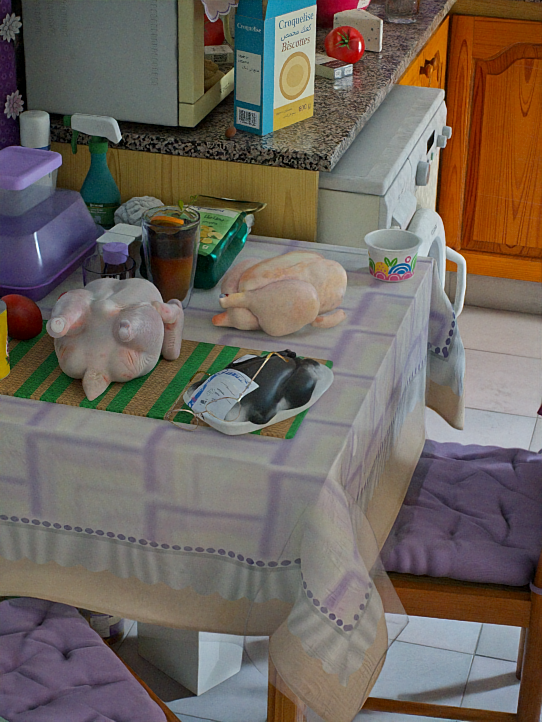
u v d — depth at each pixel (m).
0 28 2.557
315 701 2.046
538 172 3.948
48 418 2.080
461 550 2.290
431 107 3.033
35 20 2.674
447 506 2.414
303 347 2.289
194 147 2.668
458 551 2.294
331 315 2.328
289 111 2.739
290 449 2.019
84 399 2.121
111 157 2.723
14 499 2.124
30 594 2.145
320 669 2.022
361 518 2.260
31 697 1.960
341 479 2.087
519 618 2.278
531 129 3.903
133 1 2.610
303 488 1.979
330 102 2.878
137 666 2.801
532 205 3.991
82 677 1.996
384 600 2.300
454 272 4.205
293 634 2.010
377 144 2.820
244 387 2.028
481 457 2.545
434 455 2.539
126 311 2.133
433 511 2.385
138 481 2.050
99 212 2.668
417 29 3.368
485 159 3.971
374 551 2.281
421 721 2.680
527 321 4.154
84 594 2.147
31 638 2.067
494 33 3.821
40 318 2.263
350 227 2.690
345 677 2.046
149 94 2.677
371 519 2.321
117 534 2.102
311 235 2.683
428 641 2.885
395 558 2.296
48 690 1.970
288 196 2.663
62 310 2.104
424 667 2.815
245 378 2.038
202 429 2.062
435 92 3.120
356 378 2.203
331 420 2.091
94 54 2.672
